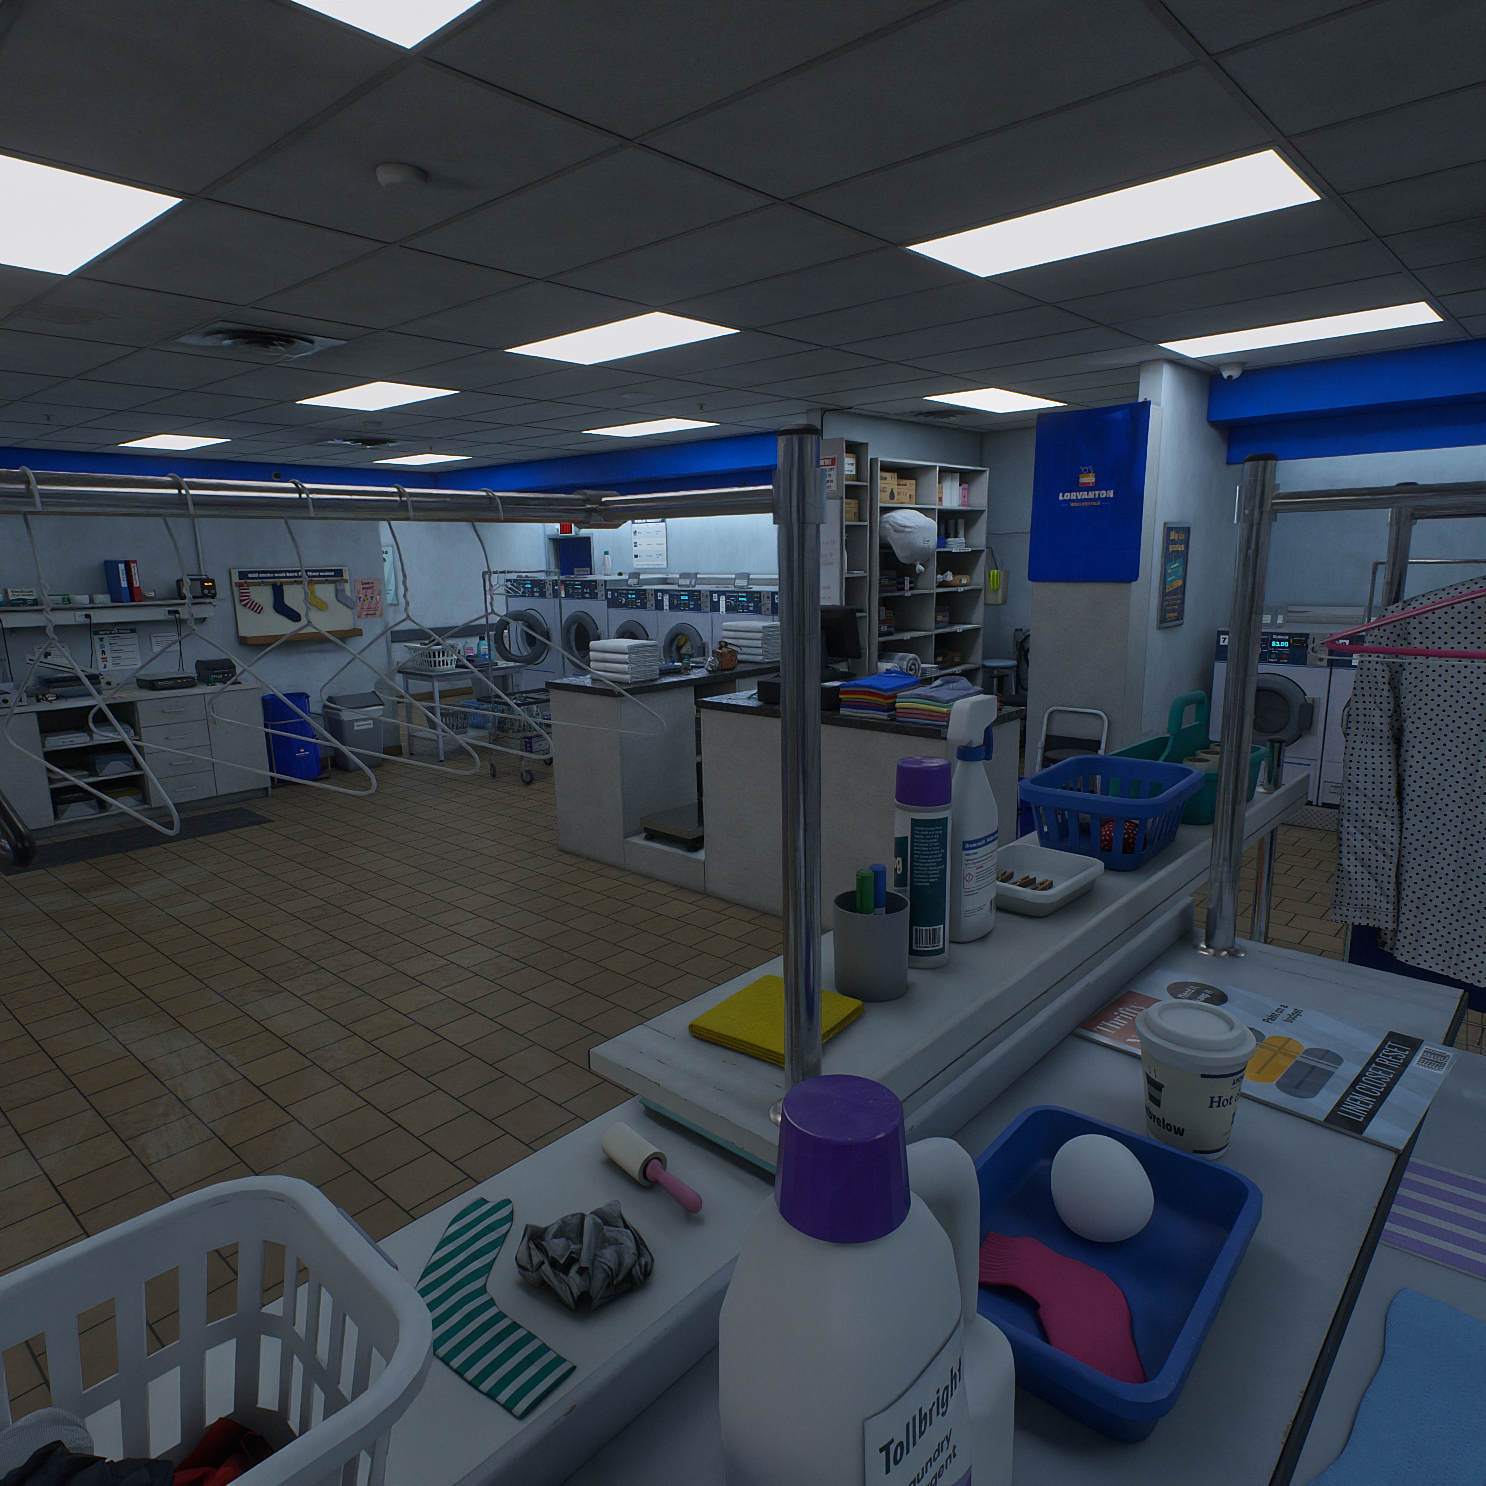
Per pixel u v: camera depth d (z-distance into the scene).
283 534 8.088
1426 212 3.251
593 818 5.809
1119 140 2.595
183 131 2.459
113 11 1.932
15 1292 0.897
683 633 9.462
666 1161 1.456
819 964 0.809
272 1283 2.512
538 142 2.532
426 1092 3.373
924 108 2.378
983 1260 0.656
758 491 0.755
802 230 3.249
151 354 5.090
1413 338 5.286
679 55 2.106
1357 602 7.280
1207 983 1.072
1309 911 4.883
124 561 7.112
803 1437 0.378
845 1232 0.383
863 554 7.192
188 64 2.132
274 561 8.061
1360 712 1.610
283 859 6.013
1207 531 6.562
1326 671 6.110
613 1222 1.289
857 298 4.134
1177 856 1.521
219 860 6.019
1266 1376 0.577
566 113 2.370
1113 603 5.723
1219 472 6.592
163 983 4.291
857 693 4.405
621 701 5.511
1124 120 2.476
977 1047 0.956
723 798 5.048
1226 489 6.744
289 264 3.554
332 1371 0.936
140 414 7.175
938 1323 0.401
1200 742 1.839
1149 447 5.587
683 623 9.512
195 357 5.170
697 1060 0.935
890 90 2.282
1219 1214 0.693
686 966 4.347
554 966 4.374
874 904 1.066
